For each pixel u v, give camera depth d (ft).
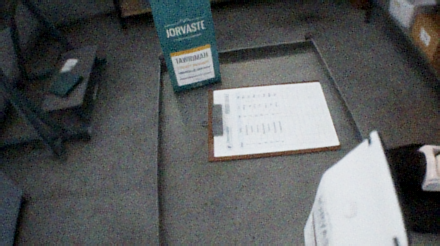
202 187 2.152
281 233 1.888
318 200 1.370
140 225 4.915
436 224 3.911
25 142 5.933
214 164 2.267
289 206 2.003
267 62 2.948
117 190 5.378
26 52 8.553
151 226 4.894
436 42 5.385
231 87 2.766
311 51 3.011
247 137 2.378
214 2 8.411
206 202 2.075
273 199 2.048
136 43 8.300
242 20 8.543
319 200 1.351
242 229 1.930
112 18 9.442
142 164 5.708
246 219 1.972
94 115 6.651
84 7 9.445
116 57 7.978
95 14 9.738
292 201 2.024
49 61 8.310
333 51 7.373
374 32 7.818
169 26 2.251
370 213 1.002
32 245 4.695
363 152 1.124
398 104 6.114
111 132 6.282
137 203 5.186
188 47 2.428
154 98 6.812
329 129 2.357
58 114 6.794
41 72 7.479
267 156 2.262
